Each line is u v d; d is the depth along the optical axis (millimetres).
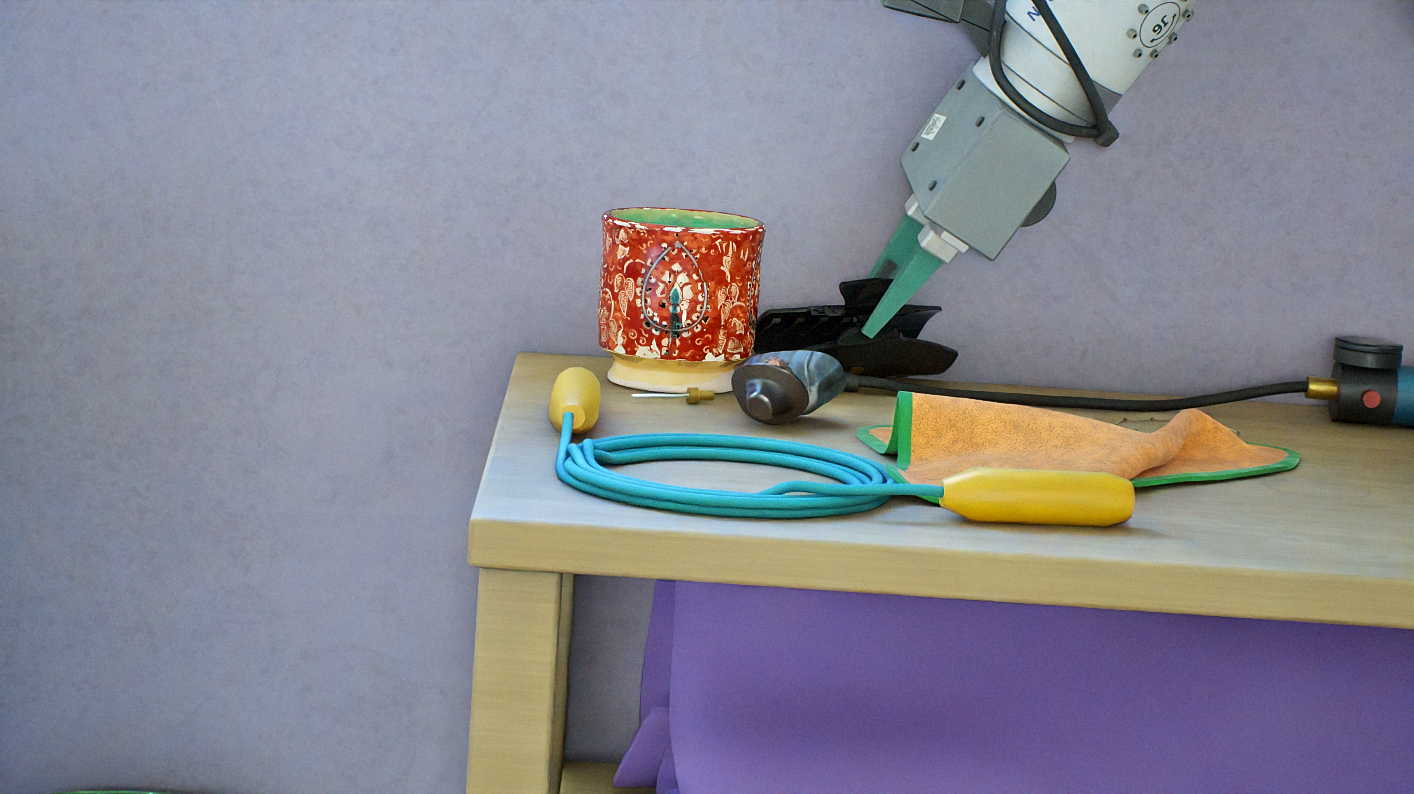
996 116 1821
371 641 1996
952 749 1769
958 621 1807
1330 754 1784
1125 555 1521
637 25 1941
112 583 1989
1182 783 1772
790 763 1762
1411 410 1887
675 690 1796
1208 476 1699
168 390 1972
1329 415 1924
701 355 1836
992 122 1821
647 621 1995
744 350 1855
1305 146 1954
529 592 1521
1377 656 1793
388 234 1958
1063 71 1827
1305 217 1961
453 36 1941
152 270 1961
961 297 1966
